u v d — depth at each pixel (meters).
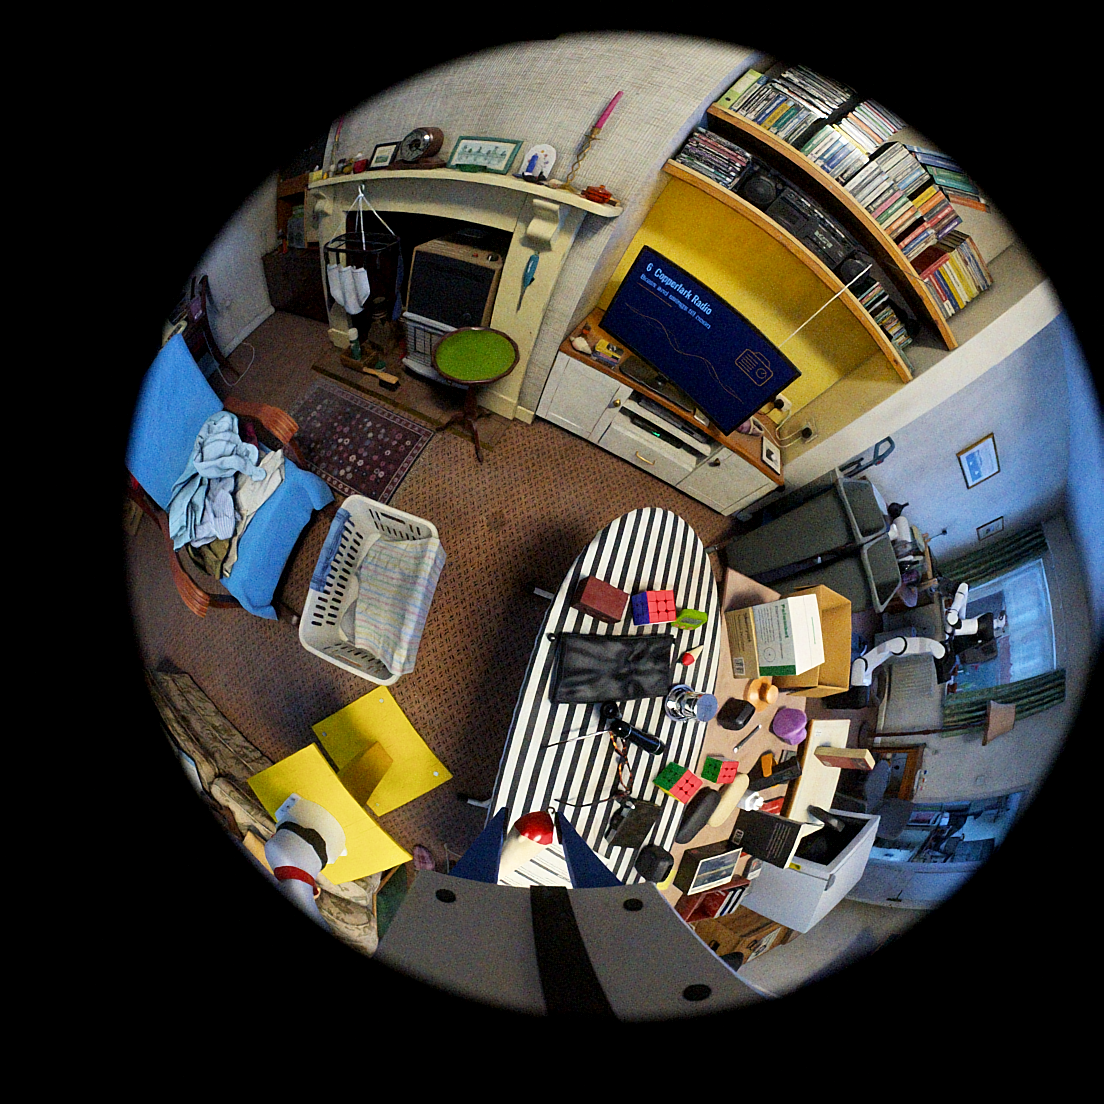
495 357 0.941
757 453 1.384
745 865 0.454
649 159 0.406
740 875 0.435
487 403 1.400
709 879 0.364
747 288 1.023
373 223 0.622
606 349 1.081
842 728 0.785
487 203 0.542
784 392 1.433
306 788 0.233
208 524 0.307
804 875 0.457
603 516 1.518
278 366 0.884
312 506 0.769
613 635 0.526
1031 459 0.683
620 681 0.460
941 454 1.217
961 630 0.904
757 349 0.886
